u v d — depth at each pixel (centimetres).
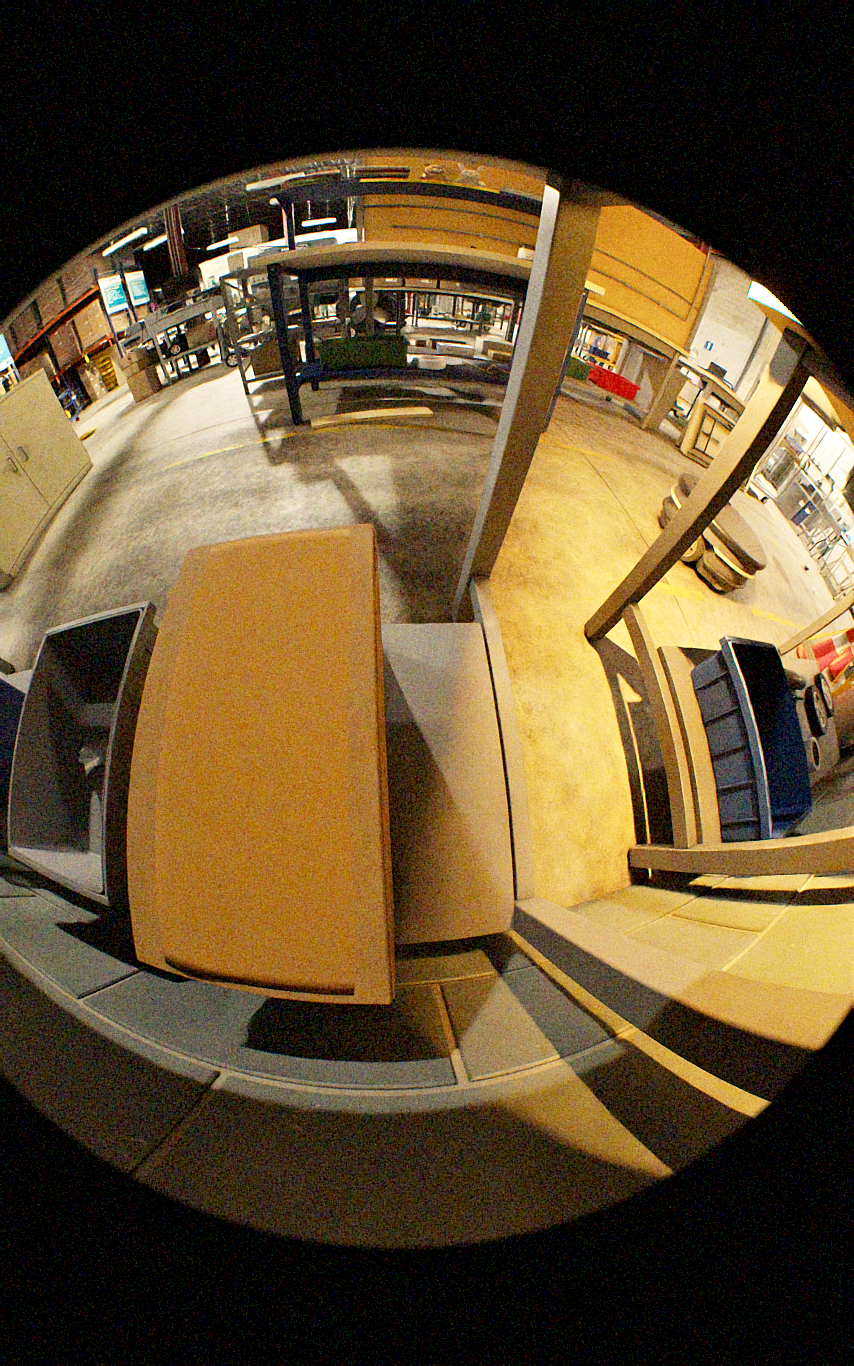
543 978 28.2
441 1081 13.5
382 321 223.6
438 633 50.6
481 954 39.0
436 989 30.7
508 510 41.9
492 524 44.8
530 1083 11.3
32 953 13.0
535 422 27.7
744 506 137.3
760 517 139.0
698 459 146.8
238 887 16.4
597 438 127.8
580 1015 18.6
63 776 36.6
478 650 49.7
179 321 129.6
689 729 45.6
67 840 34.3
